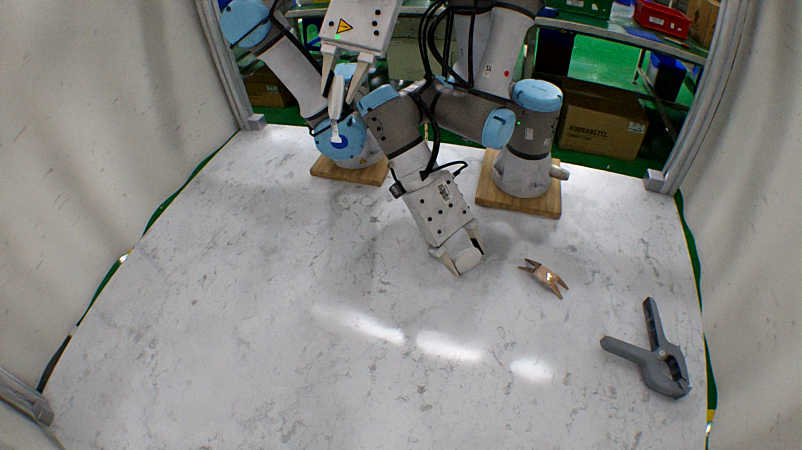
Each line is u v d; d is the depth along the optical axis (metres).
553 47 2.356
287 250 0.640
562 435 0.373
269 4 0.438
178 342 0.514
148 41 0.617
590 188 0.681
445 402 0.430
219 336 0.522
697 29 1.229
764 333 0.270
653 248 0.557
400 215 0.676
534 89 0.547
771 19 0.247
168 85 0.711
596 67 2.730
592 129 1.757
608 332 0.464
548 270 0.543
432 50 0.453
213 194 0.776
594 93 1.804
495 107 0.454
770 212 0.303
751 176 0.370
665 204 0.627
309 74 0.512
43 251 0.456
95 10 0.457
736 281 0.363
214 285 0.595
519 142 0.596
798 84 0.221
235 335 0.522
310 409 0.436
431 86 0.513
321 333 0.519
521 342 0.477
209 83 0.822
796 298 0.216
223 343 0.513
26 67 0.347
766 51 0.285
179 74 0.728
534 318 0.501
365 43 0.363
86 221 0.563
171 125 0.747
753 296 0.312
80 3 0.420
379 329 0.517
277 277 0.599
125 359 0.487
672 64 2.249
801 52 0.195
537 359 0.455
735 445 0.231
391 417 0.422
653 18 1.265
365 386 0.456
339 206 0.708
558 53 2.371
